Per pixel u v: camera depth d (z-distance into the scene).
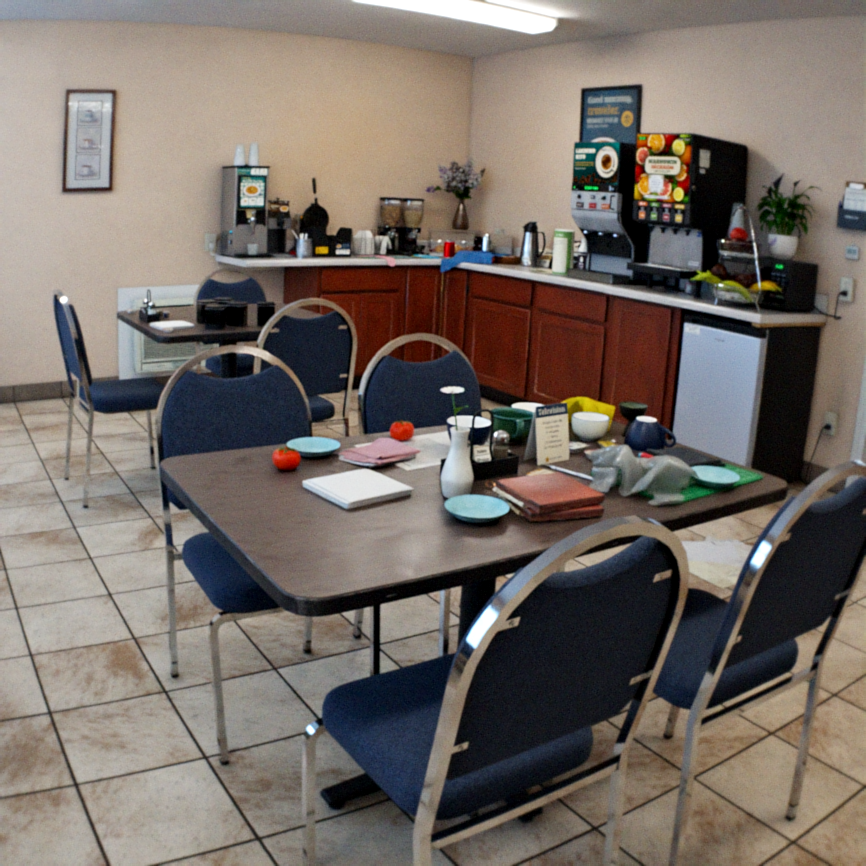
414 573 1.331
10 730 1.969
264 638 2.593
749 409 3.964
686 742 1.505
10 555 3.017
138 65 5.180
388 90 6.185
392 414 2.473
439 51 6.296
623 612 1.209
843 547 1.529
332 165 6.106
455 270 5.992
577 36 5.327
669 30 4.777
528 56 5.928
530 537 1.495
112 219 5.366
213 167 5.645
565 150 5.735
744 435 4.004
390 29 5.501
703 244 4.357
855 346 4.016
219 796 1.832
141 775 1.873
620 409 2.165
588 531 1.071
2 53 4.678
